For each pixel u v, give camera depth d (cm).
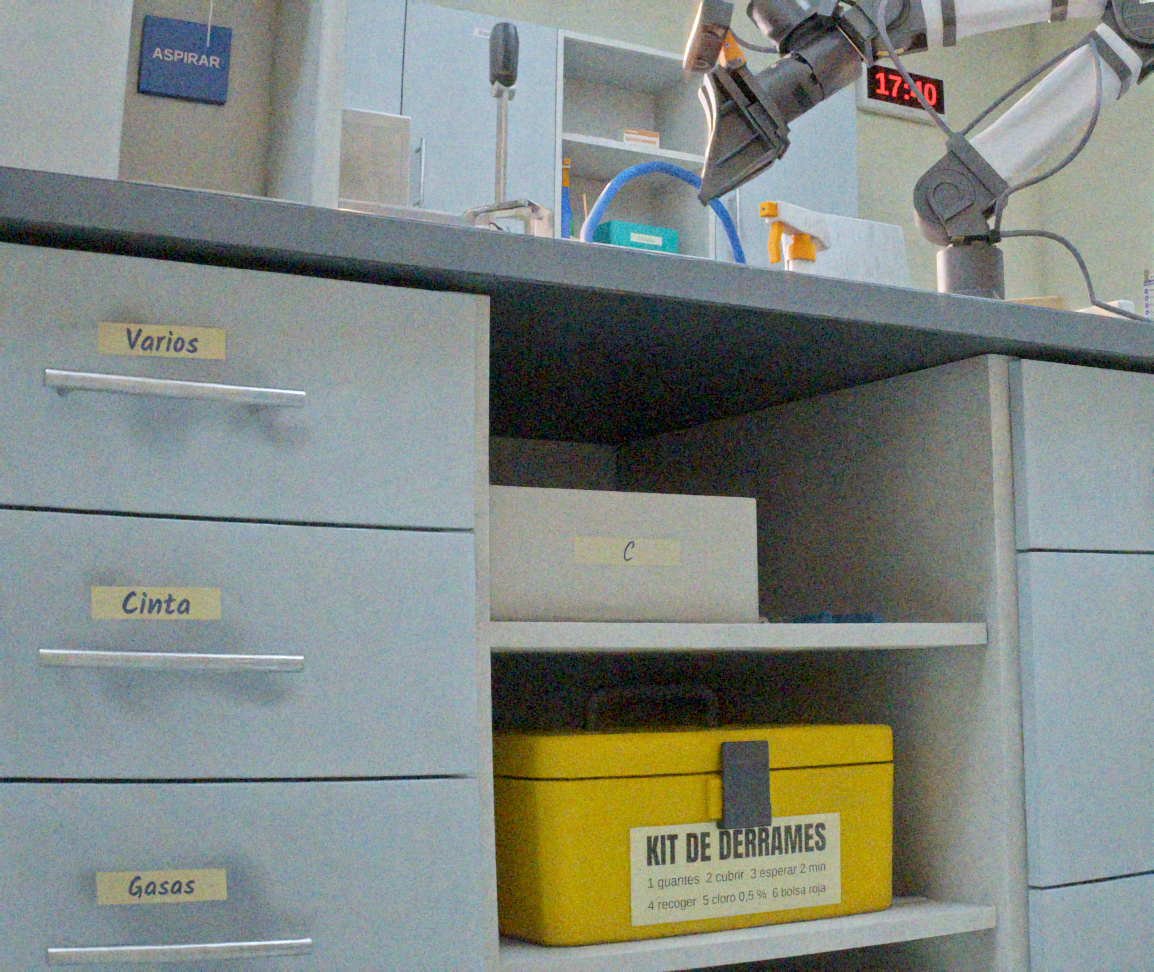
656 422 186.2
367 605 112.6
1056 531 151.1
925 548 156.6
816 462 170.6
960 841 149.7
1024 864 146.0
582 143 422.6
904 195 519.2
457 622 116.4
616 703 196.4
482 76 407.2
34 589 99.0
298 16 125.6
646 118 465.8
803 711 169.1
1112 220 526.7
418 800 112.5
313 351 112.9
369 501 113.8
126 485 103.7
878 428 163.3
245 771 105.5
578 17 459.2
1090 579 152.7
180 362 107.1
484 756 118.1
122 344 104.8
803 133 463.5
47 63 107.6
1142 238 516.3
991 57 550.1
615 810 129.3
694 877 132.8
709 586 136.5
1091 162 535.6
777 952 131.4
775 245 198.2
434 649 115.0
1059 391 153.8
